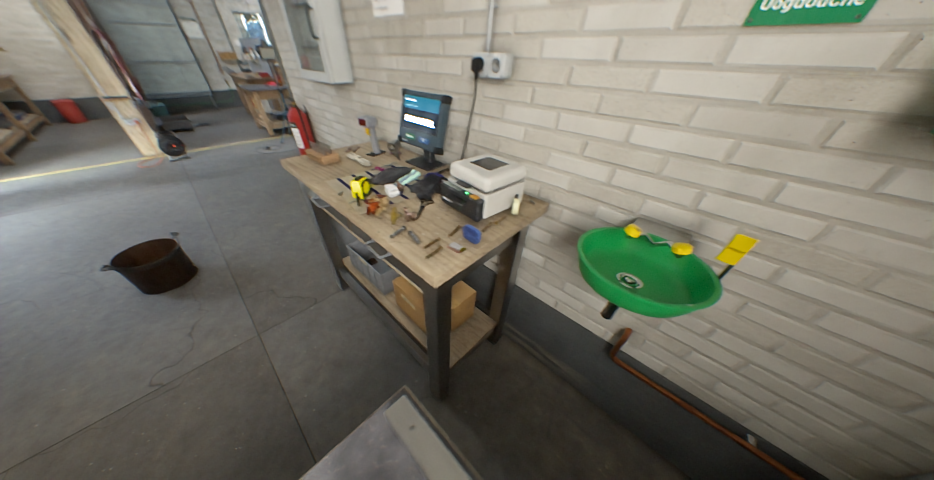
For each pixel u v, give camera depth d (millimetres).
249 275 1944
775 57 496
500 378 1363
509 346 1513
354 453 404
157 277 1728
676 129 641
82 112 5720
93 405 1224
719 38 533
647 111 663
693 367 860
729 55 533
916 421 568
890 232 490
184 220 2541
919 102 419
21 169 3483
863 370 591
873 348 565
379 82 1398
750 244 517
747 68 526
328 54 1406
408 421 406
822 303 592
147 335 1525
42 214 2579
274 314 1663
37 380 1310
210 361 1407
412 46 1123
